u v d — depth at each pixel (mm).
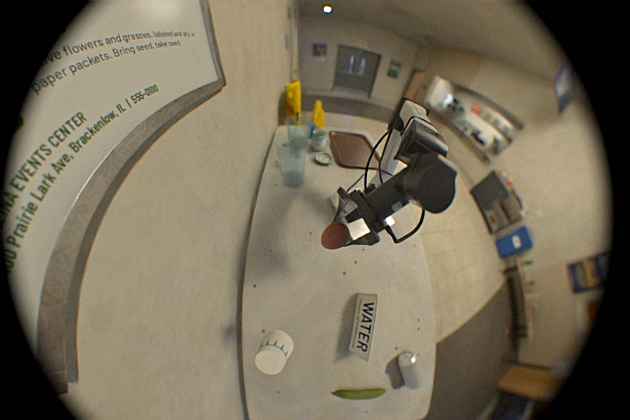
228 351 250
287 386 219
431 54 1435
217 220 317
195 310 188
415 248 452
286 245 450
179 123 146
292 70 1740
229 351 254
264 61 440
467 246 1193
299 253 439
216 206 312
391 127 288
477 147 1527
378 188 203
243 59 264
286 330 319
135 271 84
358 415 142
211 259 280
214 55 133
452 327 708
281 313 344
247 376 224
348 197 217
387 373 227
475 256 1105
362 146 768
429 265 1100
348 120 2627
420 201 117
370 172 648
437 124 2648
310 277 402
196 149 211
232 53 197
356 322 321
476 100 1784
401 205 184
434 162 101
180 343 118
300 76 3737
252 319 327
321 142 656
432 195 110
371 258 435
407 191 144
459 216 1456
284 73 1013
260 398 183
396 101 4237
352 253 443
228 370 210
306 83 4025
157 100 79
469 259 1092
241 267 452
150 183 116
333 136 806
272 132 871
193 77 122
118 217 66
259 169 663
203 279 238
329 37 2234
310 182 590
